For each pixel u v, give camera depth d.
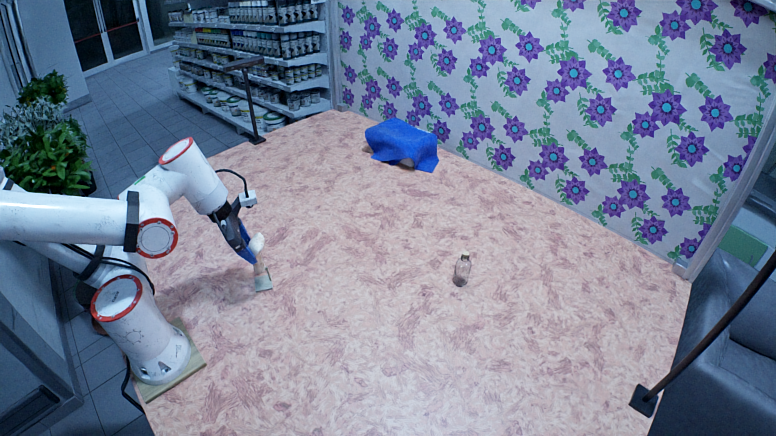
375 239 1.020
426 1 1.141
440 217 1.097
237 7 2.580
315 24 2.426
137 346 0.572
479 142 1.291
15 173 0.920
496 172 1.297
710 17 0.561
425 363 0.719
